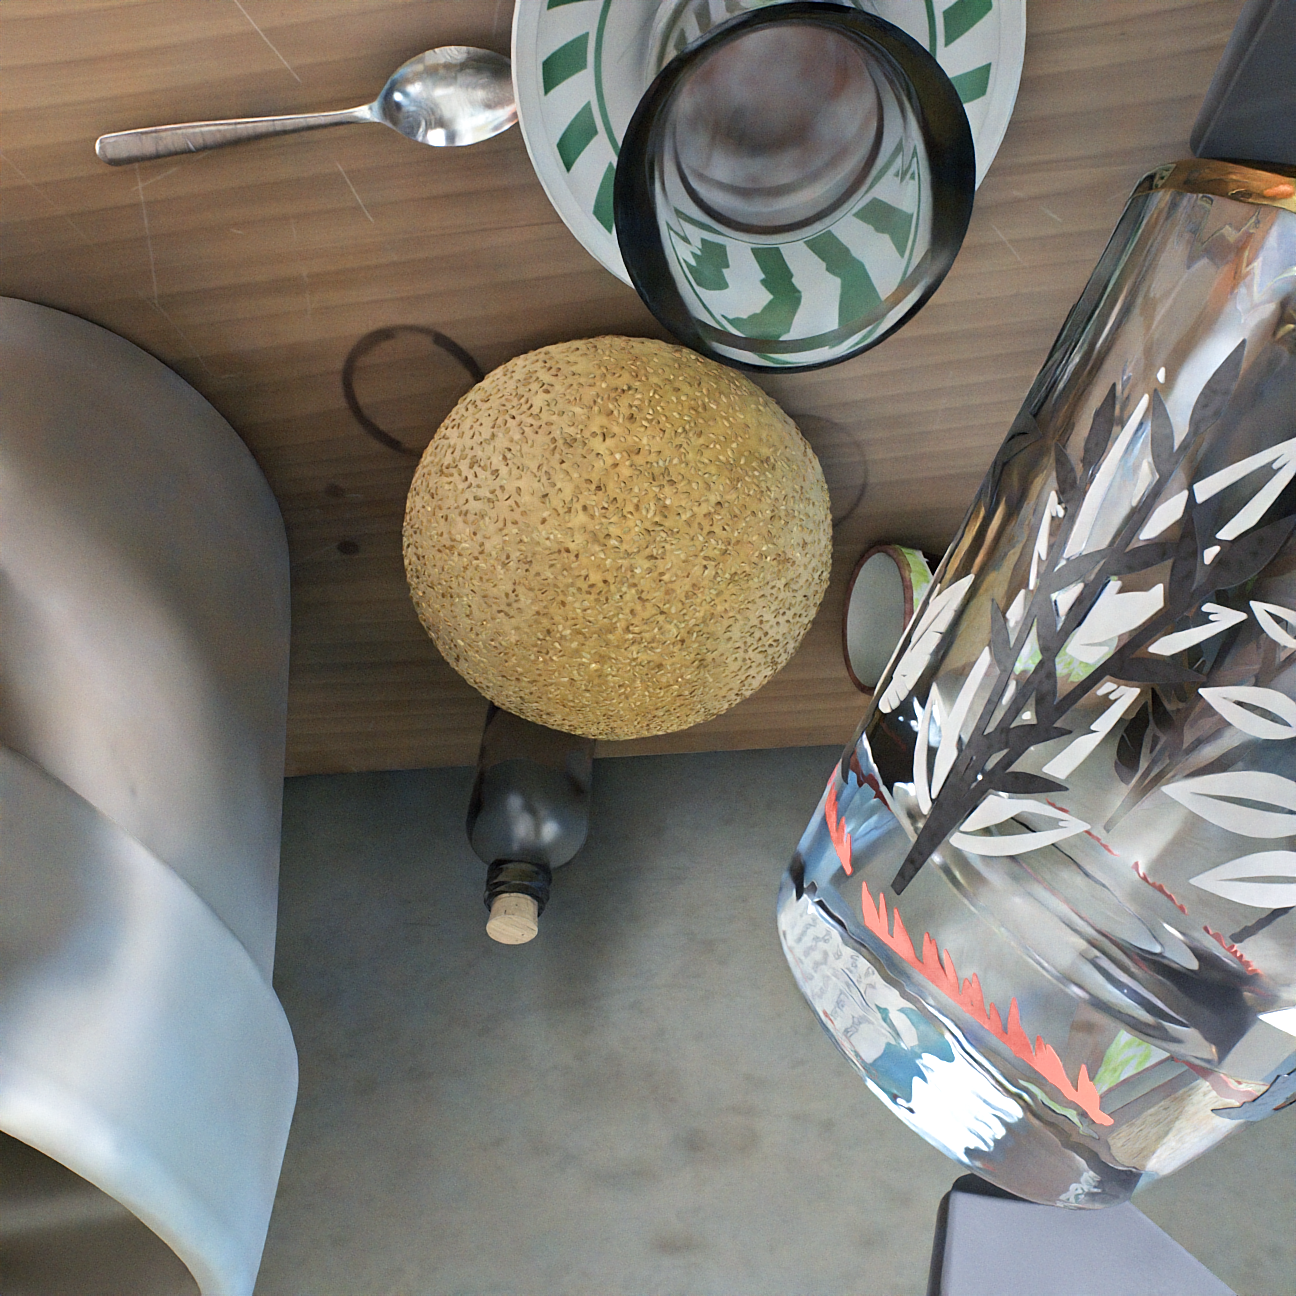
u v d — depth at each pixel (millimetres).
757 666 288
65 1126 138
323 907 387
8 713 164
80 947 149
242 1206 178
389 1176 311
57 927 146
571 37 224
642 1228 292
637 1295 280
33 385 233
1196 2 227
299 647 367
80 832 156
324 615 356
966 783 59
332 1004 356
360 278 275
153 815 183
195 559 240
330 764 410
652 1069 326
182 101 245
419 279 274
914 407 296
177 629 218
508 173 255
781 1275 279
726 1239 288
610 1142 311
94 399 246
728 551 256
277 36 236
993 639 58
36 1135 136
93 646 190
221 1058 173
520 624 265
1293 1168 284
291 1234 301
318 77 241
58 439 223
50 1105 136
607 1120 316
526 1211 299
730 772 413
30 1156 277
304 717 392
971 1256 61
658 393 251
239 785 220
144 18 234
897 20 224
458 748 402
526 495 250
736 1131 309
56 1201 268
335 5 231
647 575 254
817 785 403
